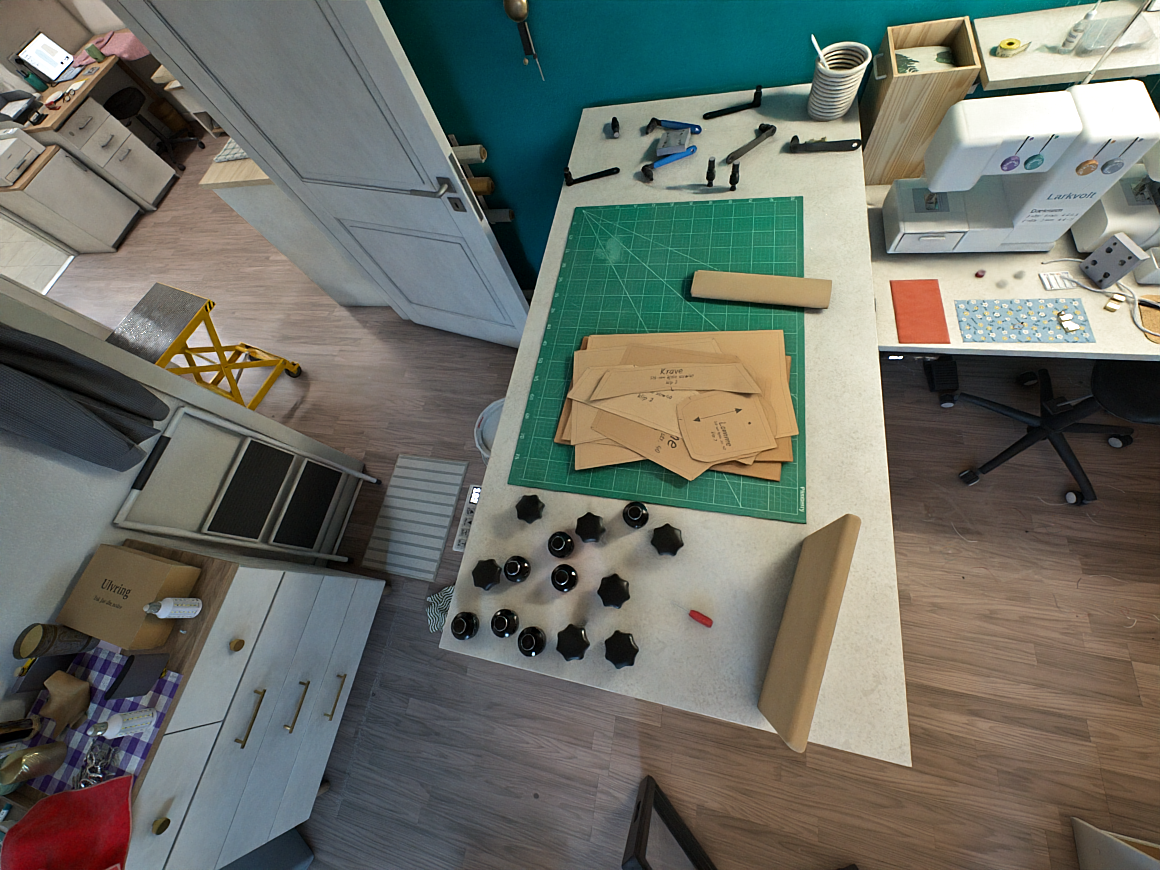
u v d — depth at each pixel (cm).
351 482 220.0
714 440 86.4
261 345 281.5
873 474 79.7
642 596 79.8
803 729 50.3
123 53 345.7
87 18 363.0
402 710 176.2
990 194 108.0
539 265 222.5
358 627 172.1
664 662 74.9
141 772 104.4
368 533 211.2
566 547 83.5
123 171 355.4
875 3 109.5
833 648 70.7
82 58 348.8
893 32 110.4
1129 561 146.1
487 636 82.8
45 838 97.3
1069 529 153.1
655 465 88.8
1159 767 126.3
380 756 171.2
